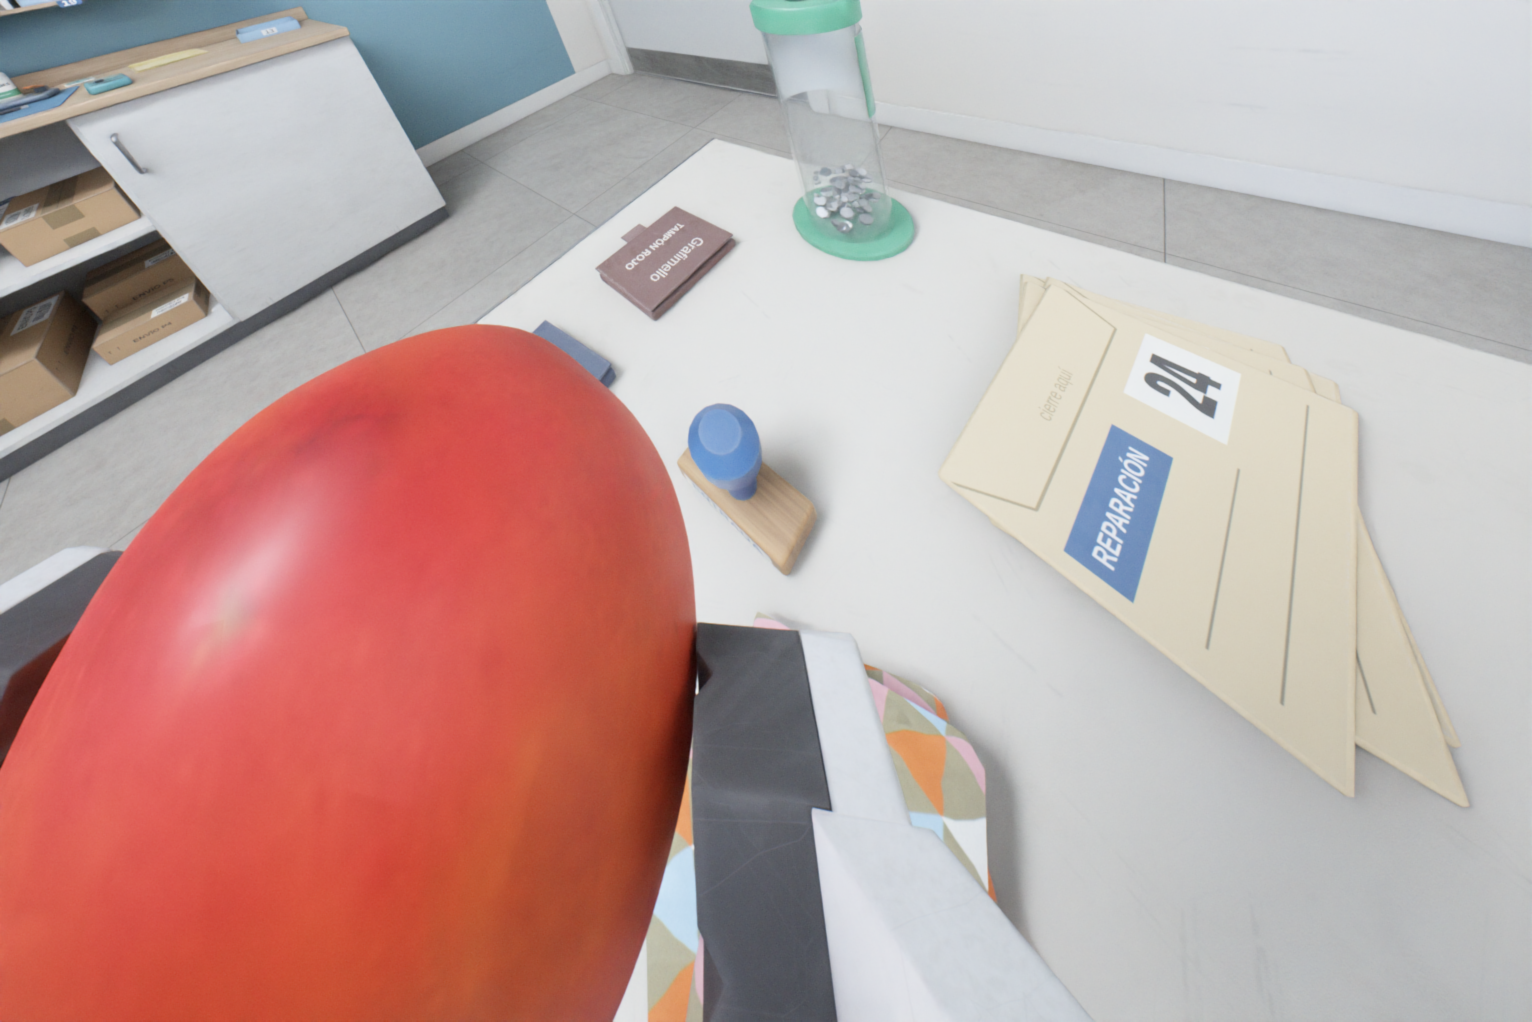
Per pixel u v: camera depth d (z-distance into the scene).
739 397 0.291
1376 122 0.903
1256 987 0.125
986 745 0.165
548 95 2.344
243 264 1.179
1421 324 0.765
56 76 1.286
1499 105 0.805
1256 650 0.166
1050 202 1.152
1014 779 0.158
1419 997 0.121
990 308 0.315
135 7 1.392
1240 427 0.224
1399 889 0.133
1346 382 0.242
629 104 2.172
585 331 0.358
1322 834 0.141
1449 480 0.204
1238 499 0.201
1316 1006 0.122
